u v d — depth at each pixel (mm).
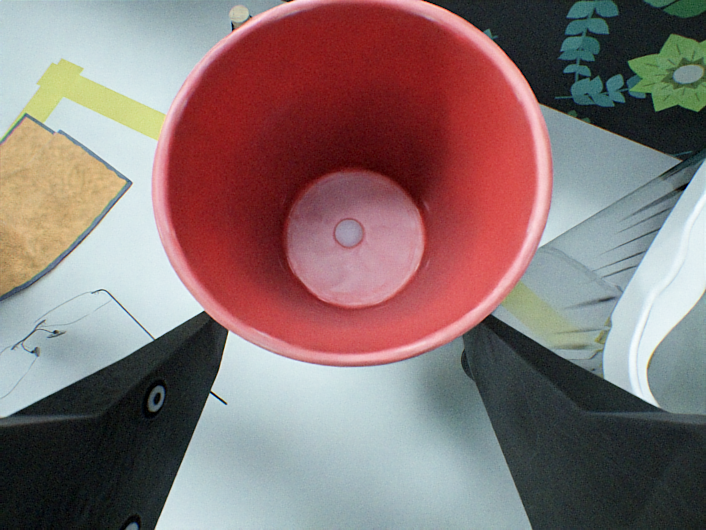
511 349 95
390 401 325
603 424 67
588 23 292
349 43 123
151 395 83
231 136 128
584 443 72
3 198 346
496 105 115
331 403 326
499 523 304
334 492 311
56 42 407
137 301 347
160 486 90
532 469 89
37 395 331
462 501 308
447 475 312
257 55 115
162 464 90
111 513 74
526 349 95
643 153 370
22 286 347
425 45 118
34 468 57
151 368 84
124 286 350
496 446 316
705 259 129
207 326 107
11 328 343
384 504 309
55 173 366
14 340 341
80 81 396
